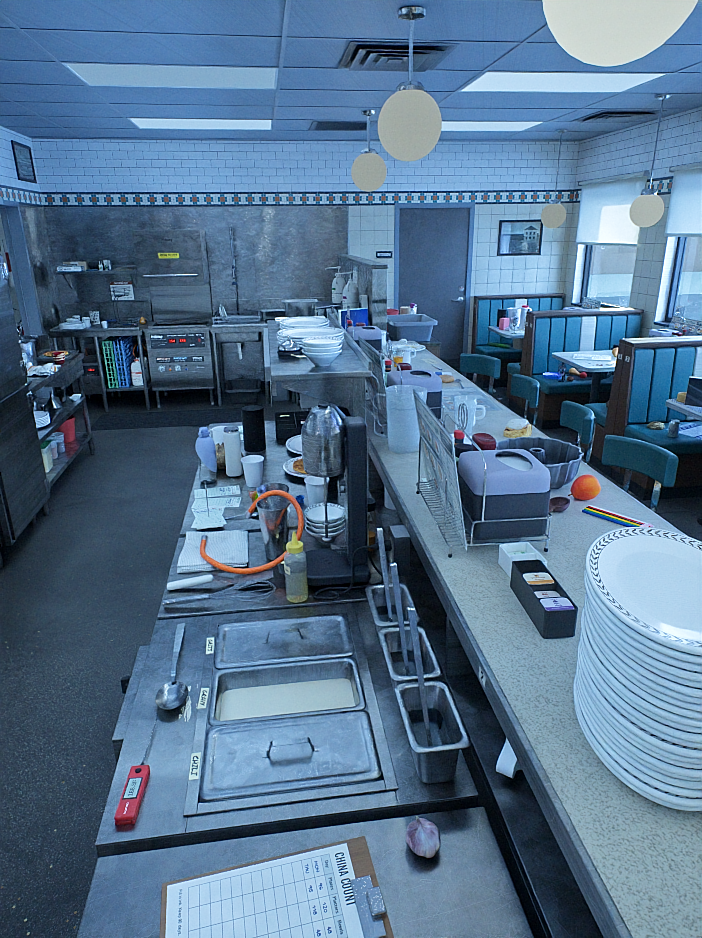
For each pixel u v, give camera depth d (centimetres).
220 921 91.4
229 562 186.8
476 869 98.6
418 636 126.4
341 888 95.7
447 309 772.8
